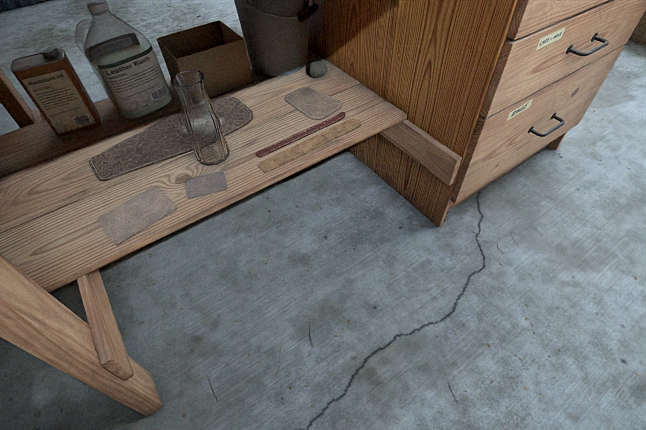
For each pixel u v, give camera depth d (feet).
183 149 2.925
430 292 3.153
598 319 2.949
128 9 7.595
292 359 2.809
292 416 2.550
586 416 2.492
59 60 2.713
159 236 2.425
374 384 2.676
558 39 2.461
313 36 3.888
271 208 3.827
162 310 3.099
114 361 1.951
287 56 3.504
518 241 3.478
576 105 3.557
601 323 2.926
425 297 3.123
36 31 7.029
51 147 3.017
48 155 2.949
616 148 4.331
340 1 3.260
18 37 6.877
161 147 2.949
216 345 2.893
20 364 2.816
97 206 2.563
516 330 2.912
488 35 2.246
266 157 2.859
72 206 2.569
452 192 3.240
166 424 2.530
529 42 2.262
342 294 3.161
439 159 3.047
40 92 2.798
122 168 2.795
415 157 3.299
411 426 2.491
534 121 3.159
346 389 2.659
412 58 2.863
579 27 2.536
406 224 3.646
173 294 3.197
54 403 2.627
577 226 3.578
